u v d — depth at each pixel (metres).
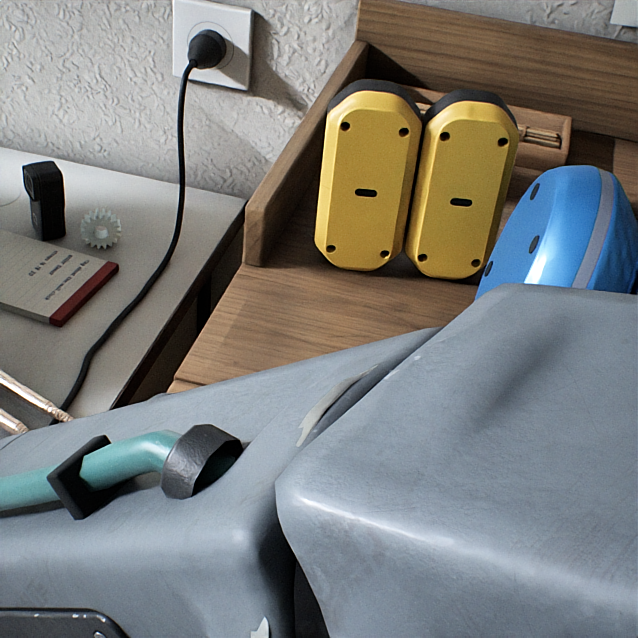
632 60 0.930
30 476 0.176
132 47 1.079
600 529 0.098
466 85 0.983
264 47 1.041
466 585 0.102
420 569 0.105
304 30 1.020
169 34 1.060
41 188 0.993
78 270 0.985
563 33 0.936
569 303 0.142
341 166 0.692
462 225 0.716
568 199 0.586
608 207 0.582
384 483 0.112
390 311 0.716
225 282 1.227
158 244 1.049
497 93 0.980
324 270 0.750
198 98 1.094
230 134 1.109
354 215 0.714
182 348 1.165
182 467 0.146
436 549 0.103
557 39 0.936
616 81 0.945
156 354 0.931
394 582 0.108
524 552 0.098
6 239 1.016
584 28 0.950
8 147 1.194
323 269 0.750
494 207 0.707
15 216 1.066
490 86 0.978
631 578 0.092
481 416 0.119
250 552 0.126
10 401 0.840
